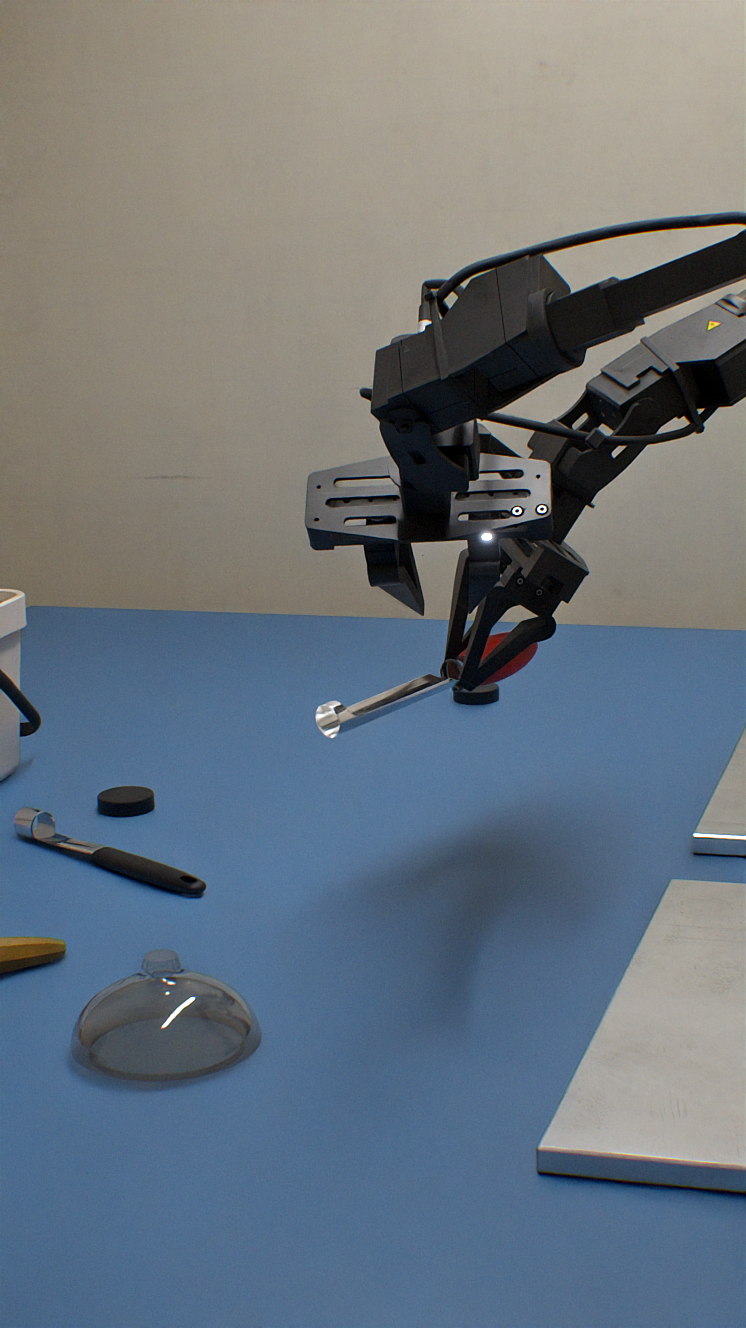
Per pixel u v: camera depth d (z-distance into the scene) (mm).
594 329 1099
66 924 1338
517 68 2091
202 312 2263
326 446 2251
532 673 1942
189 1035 1162
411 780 1624
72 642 2130
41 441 2362
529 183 2114
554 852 1446
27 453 2371
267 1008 1196
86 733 1788
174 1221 954
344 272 2200
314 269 2210
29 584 2409
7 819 1558
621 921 1312
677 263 1072
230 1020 1181
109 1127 1051
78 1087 1099
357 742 1734
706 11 2017
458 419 1169
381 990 1217
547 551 1341
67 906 1371
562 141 2093
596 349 2131
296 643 2093
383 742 1731
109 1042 1155
